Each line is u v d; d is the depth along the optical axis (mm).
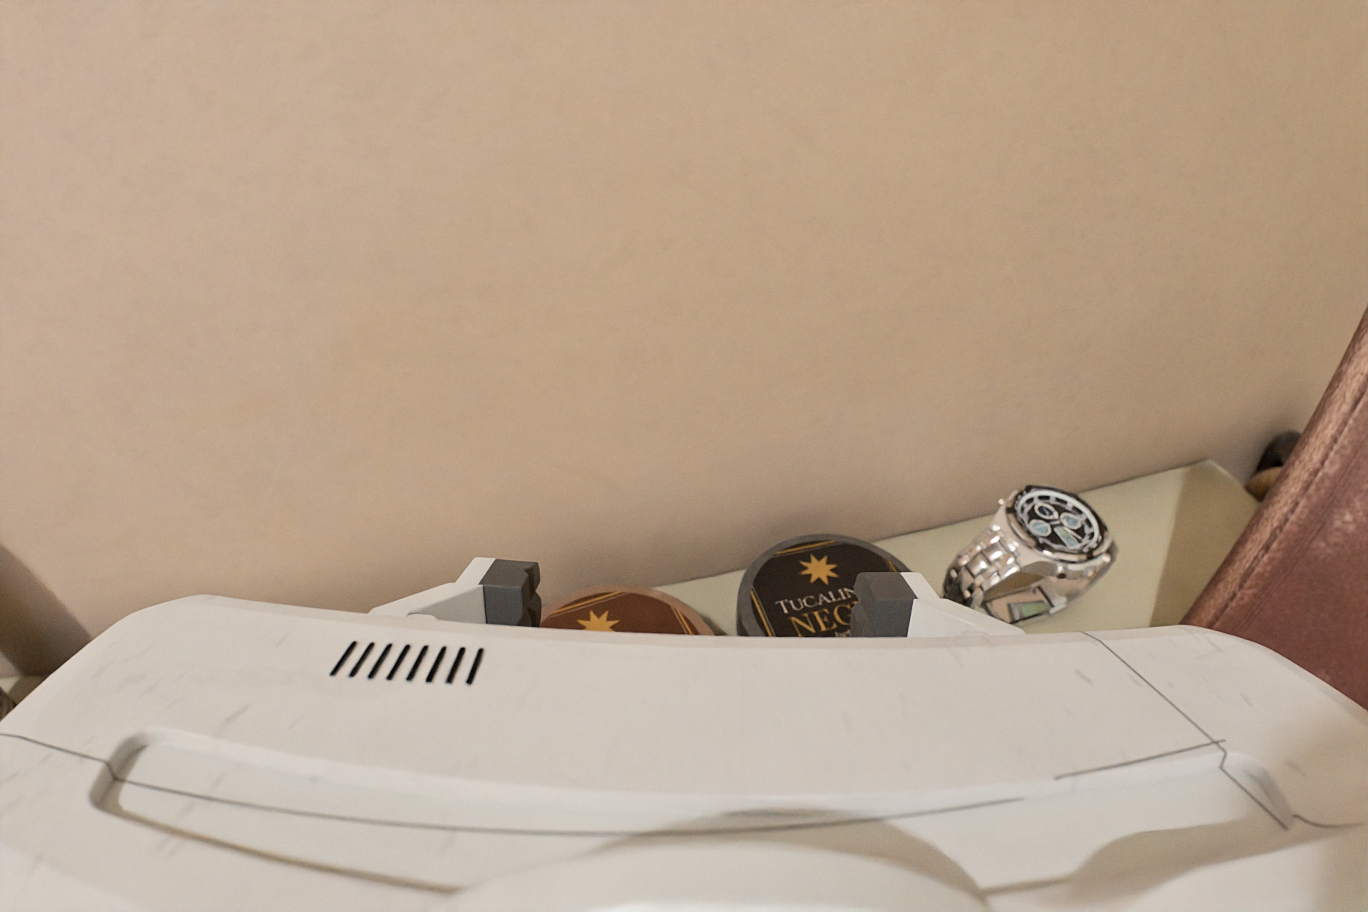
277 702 74
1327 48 221
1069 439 333
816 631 244
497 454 236
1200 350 325
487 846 60
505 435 232
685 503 278
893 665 94
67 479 182
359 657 86
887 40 184
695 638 102
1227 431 389
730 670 92
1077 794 69
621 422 244
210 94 137
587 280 207
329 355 194
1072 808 67
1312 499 169
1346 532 165
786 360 249
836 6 174
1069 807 67
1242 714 77
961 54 192
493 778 67
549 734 76
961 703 85
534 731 76
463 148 171
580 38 162
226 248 163
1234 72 219
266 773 65
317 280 179
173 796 57
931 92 198
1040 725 79
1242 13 202
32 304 146
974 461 318
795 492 293
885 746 76
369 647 89
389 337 197
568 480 253
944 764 73
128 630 82
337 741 69
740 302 228
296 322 184
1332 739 65
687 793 68
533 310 207
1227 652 93
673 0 162
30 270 141
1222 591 205
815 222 217
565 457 246
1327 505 167
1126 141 229
